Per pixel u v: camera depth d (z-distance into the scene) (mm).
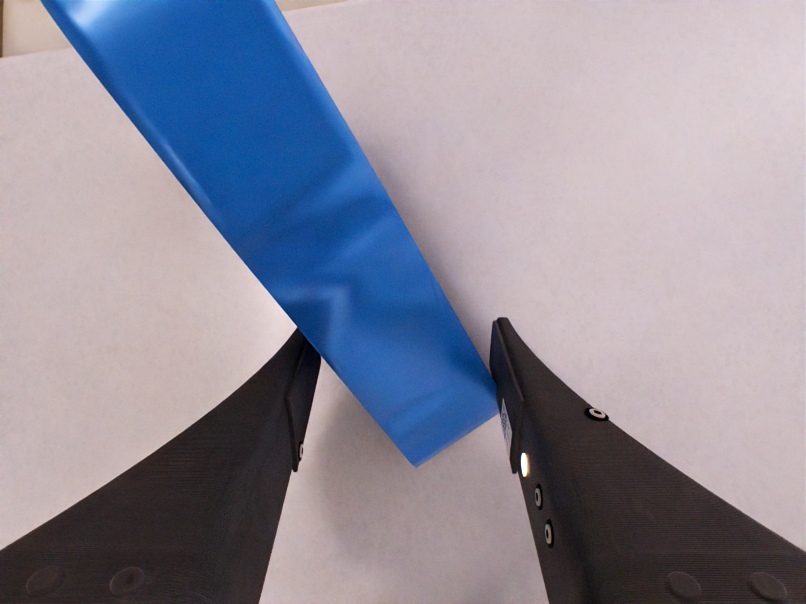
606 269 238
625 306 238
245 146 105
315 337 128
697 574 81
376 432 236
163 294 238
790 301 238
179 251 238
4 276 238
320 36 241
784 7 241
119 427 236
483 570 234
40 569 82
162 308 238
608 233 238
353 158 111
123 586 79
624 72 240
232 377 237
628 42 241
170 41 95
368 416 236
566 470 103
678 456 236
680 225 238
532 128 240
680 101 240
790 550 85
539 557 111
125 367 237
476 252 238
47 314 238
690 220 239
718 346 237
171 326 237
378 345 135
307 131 107
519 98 240
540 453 111
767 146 239
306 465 236
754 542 86
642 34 241
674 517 91
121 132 240
